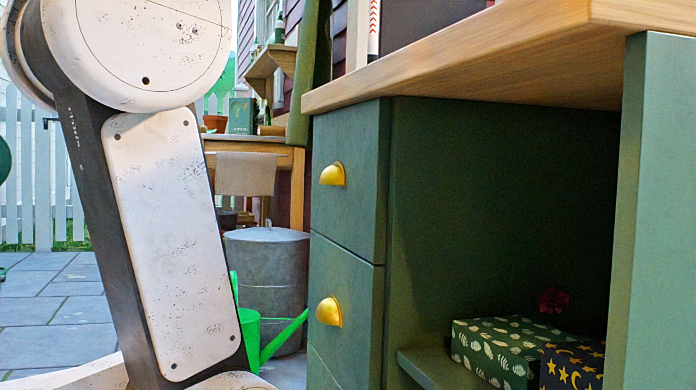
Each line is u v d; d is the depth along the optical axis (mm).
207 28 488
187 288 551
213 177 3105
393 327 734
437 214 740
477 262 763
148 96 457
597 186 812
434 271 745
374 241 739
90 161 514
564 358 493
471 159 749
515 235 777
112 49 434
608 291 832
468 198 752
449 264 751
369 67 688
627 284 341
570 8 331
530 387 570
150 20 453
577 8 325
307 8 1856
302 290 1942
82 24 418
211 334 573
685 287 352
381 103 727
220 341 581
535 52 410
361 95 731
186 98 481
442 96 711
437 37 505
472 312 767
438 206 740
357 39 1695
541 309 760
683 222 347
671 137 339
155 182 522
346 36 1868
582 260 814
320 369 1008
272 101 3024
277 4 4016
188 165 543
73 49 416
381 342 753
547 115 778
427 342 750
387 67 627
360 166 798
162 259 532
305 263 1941
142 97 454
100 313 2322
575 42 371
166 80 466
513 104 761
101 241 554
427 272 742
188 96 482
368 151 765
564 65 458
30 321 2167
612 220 824
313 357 1061
